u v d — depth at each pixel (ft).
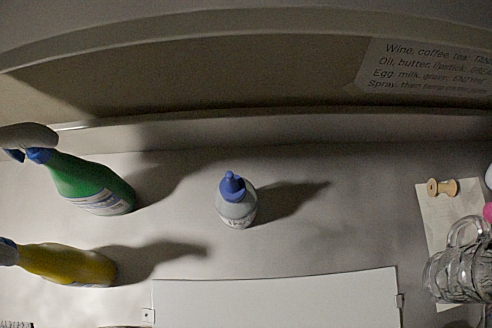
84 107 1.410
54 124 1.449
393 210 1.572
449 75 1.249
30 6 0.215
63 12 0.234
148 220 1.568
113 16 0.252
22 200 1.608
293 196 1.616
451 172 1.657
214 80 1.307
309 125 1.540
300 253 1.493
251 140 1.675
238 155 1.717
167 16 0.359
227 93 1.405
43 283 1.402
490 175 1.527
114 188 1.327
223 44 1.101
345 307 1.338
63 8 0.229
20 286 1.383
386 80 1.316
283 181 1.651
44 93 1.251
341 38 1.079
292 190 1.630
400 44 1.085
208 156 1.717
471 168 1.666
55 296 1.377
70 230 1.537
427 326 1.301
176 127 1.500
